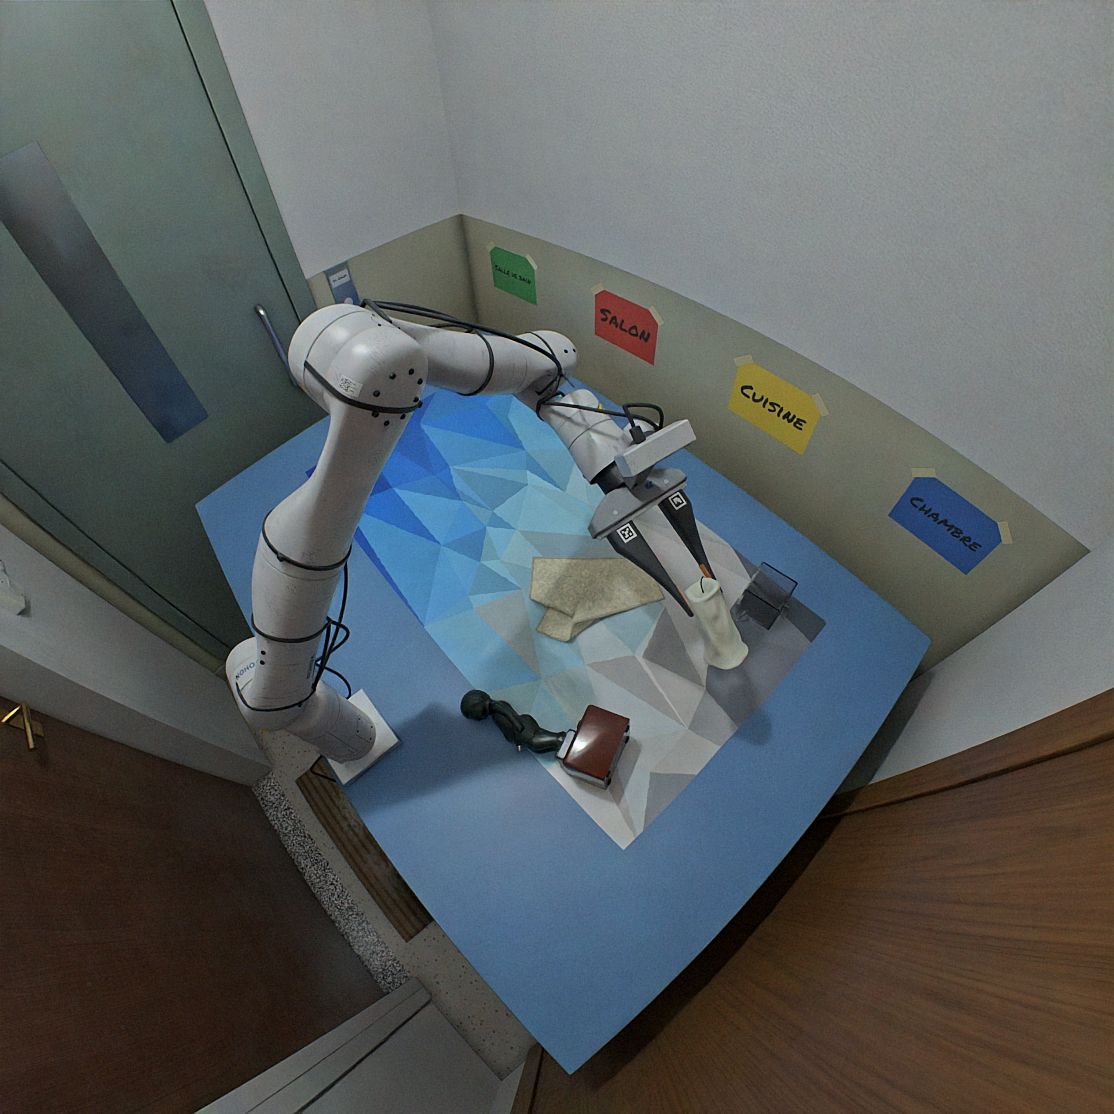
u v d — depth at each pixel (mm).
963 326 609
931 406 734
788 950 619
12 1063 320
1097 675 435
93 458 983
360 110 933
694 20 560
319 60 791
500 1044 1169
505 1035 1184
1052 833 337
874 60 450
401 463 1180
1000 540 761
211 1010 669
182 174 762
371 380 346
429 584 997
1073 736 390
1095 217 386
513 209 1173
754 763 792
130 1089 422
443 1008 1226
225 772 1437
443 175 1208
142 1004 554
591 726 742
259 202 914
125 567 1216
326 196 1036
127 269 803
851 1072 316
